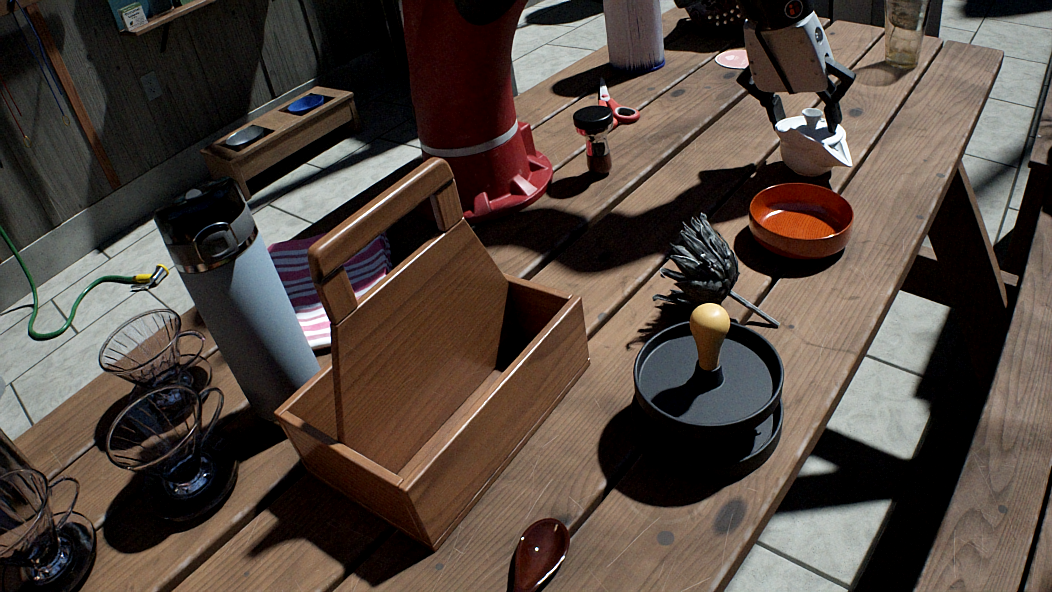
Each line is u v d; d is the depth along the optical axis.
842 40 1.248
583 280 0.779
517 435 0.594
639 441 0.579
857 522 1.273
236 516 0.593
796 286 0.715
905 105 1.003
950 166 0.852
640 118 1.077
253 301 0.572
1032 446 0.839
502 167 0.907
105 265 2.596
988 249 1.112
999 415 0.891
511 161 0.915
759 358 0.571
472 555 0.532
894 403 1.479
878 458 1.377
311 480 0.614
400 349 0.555
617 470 0.577
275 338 0.602
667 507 0.538
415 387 0.584
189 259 0.530
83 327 2.265
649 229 0.836
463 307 0.609
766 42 0.777
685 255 0.657
